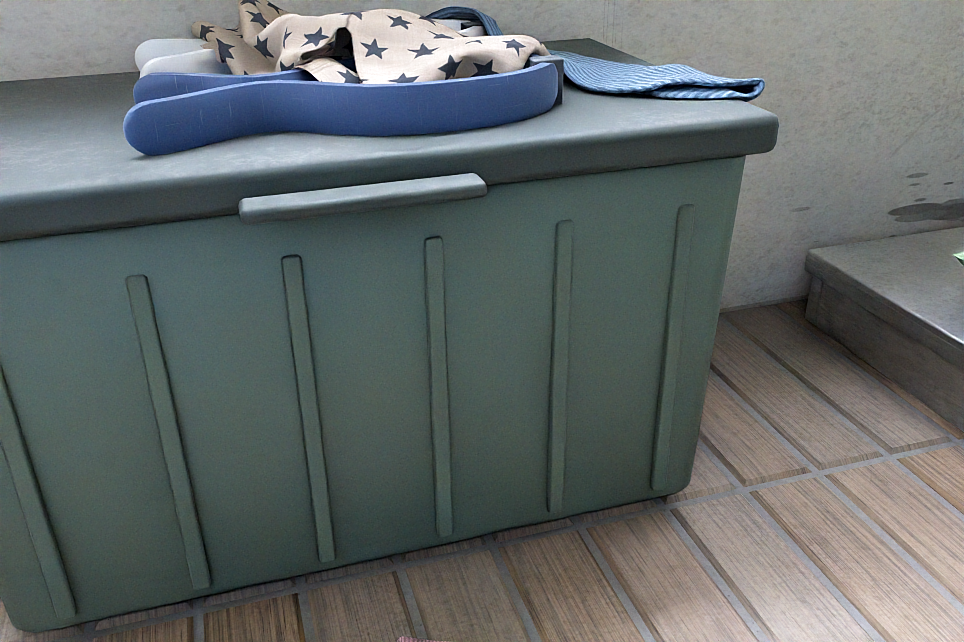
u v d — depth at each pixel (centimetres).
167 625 62.4
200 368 54.3
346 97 52.5
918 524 70.4
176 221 49.7
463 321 58.2
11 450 52.5
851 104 97.0
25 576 57.6
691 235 60.0
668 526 70.7
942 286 89.1
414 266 55.3
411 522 65.1
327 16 57.8
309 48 56.8
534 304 59.3
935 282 89.9
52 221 46.5
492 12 81.1
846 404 85.9
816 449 79.5
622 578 65.8
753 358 94.1
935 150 103.2
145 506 57.8
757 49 90.7
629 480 69.7
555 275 58.4
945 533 69.4
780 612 62.4
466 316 58.1
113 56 73.6
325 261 53.4
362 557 65.3
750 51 90.5
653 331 63.3
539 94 56.4
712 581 65.2
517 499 67.1
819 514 71.6
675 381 65.3
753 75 91.9
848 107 97.0
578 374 63.2
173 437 55.3
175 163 49.3
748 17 88.8
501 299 58.3
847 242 105.5
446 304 57.3
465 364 59.9
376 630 61.6
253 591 65.4
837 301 95.8
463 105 53.6
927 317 83.2
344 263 53.8
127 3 72.1
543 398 63.3
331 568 65.2
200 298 52.1
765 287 104.9
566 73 63.5
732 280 103.0
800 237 103.1
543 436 64.9
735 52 90.1
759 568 66.3
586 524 71.7
